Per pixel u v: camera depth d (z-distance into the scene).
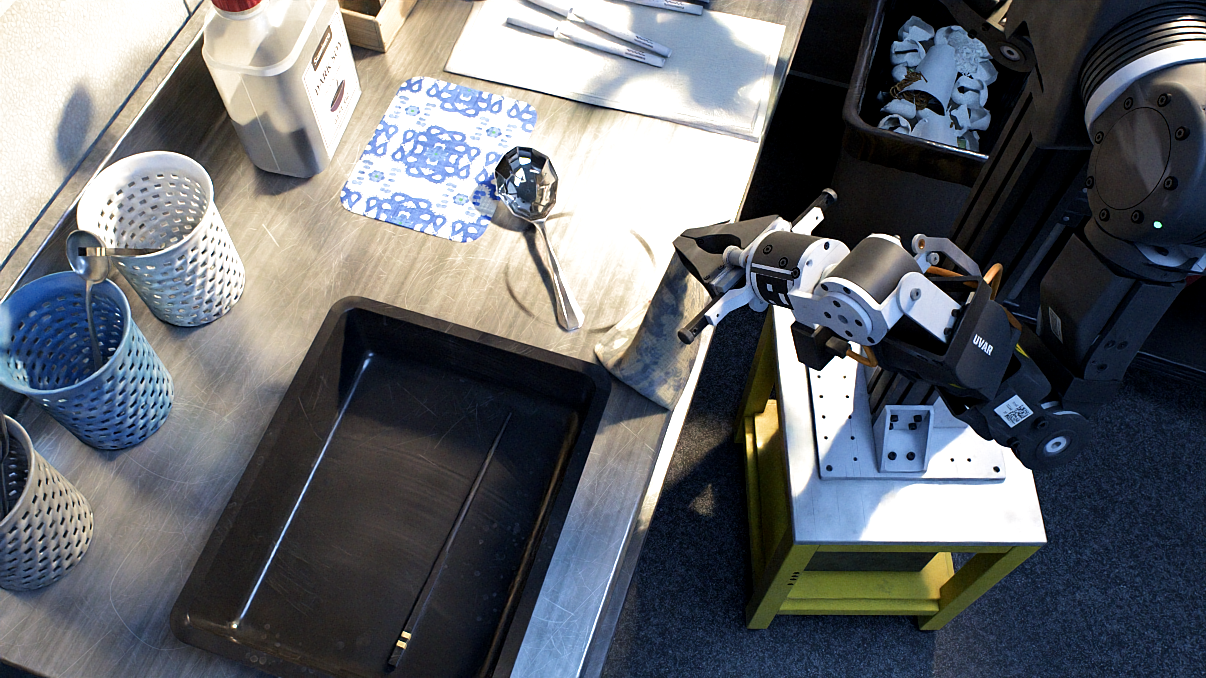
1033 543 1.286
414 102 1.120
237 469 0.911
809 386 1.388
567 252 1.026
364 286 1.005
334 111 1.051
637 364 0.916
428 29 1.176
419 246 1.029
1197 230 0.657
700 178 1.073
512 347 0.899
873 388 1.363
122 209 0.935
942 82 1.676
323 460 0.913
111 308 0.882
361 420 0.932
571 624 0.845
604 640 1.430
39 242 0.908
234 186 1.064
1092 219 0.724
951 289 0.722
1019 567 1.751
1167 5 0.696
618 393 0.950
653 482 1.546
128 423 0.887
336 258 1.021
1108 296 0.711
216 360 0.964
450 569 0.865
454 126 1.104
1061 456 0.797
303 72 0.962
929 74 1.681
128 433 0.898
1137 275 0.707
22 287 0.844
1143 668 1.670
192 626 0.779
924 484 1.320
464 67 1.145
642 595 1.724
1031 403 0.758
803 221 0.795
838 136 2.199
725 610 1.712
